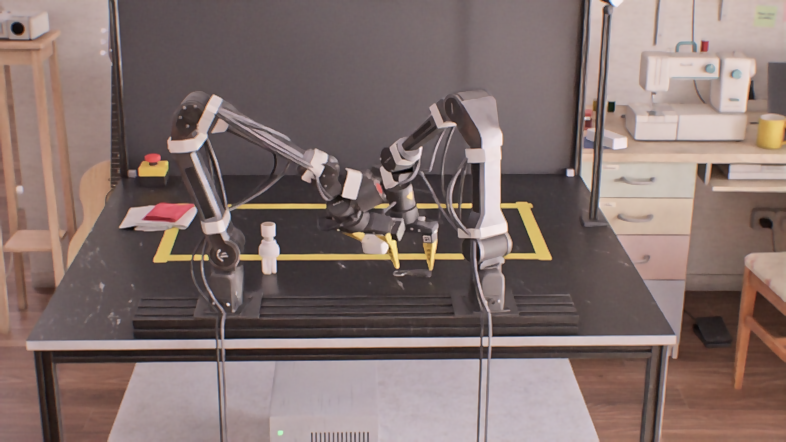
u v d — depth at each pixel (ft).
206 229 7.662
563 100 10.974
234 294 7.782
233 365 11.516
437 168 11.154
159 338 7.818
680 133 12.816
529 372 11.427
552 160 11.168
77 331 7.909
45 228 14.916
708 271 15.179
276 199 10.465
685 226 12.820
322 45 10.718
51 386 7.916
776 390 12.725
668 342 7.935
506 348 7.943
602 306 8.357
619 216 12.745
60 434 8.054
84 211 13.729
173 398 10.887
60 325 7.994
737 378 12.699
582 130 11.010
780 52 14.220
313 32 10.675
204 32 10.640
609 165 12.578
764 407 12.372
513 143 11.098
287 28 10.655
